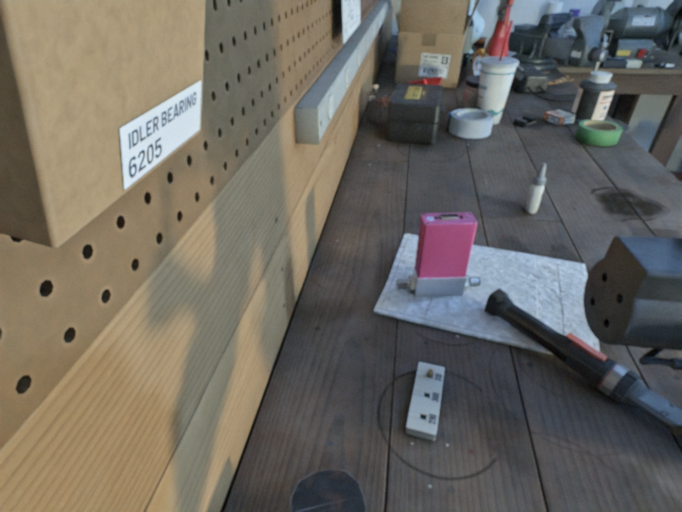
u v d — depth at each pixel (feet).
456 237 1.876
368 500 1.321
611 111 8.375
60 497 0.633
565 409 1.583
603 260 1.026
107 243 0.672
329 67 2.258
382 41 5.982
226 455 1.293
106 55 0.404
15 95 0.328
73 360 0.624
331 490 1.196
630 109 8.173
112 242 0.683
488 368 1.732
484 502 1.319
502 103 4.001
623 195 2.926
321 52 2.095
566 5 7.545
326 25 2.156
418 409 1.526
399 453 1.441
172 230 0.859
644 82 6.412
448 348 1.816
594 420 1.548
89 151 0.418
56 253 0.575
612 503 1.323
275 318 1.699
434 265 1.957
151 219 0.783
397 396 1.621
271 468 1.399
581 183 3.083
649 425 1.536
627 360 1.772
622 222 2.650
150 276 0.804
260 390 1.584
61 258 0.584
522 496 1.335
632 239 0.970
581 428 1.522
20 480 0.561
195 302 0.994
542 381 1.682
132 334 0.764
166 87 0.529
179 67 0.548
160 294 0.842
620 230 2.576
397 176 3.180
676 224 2.630
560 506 1.313
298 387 1.653
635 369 1.735
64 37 0.349
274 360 1.742
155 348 0.843
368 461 1.419
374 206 2.811
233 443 1.345
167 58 0.513
